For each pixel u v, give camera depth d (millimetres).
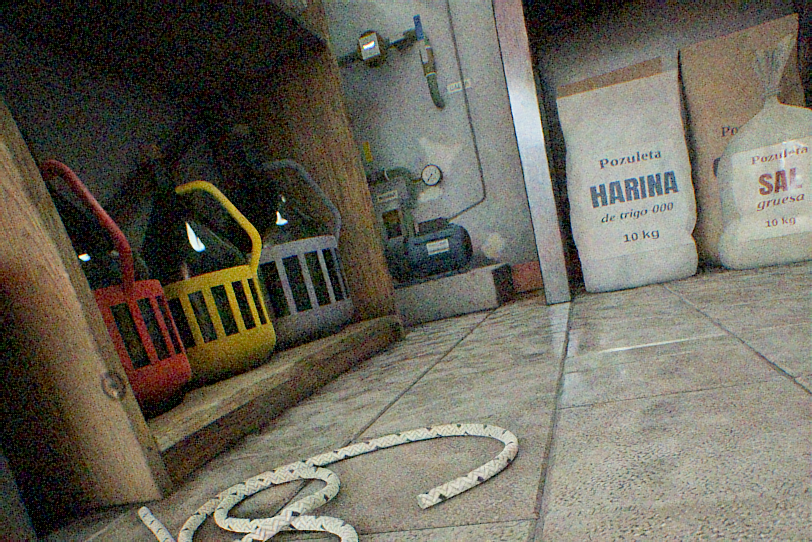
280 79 969
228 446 616
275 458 526
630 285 1162
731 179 1042
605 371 544
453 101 1437
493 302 1338
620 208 1082
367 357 1021
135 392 556
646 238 1113
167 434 500
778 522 234
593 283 1189
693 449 328
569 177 1145
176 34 763
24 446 502
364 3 1367
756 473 281
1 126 363
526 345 774
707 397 408
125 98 848
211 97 1009
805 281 813
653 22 1256
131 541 406
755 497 262
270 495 428
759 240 1058
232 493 425
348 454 466
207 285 703
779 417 342
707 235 1249
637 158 1044
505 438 400
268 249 878
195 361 731
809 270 918
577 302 1118
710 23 1233
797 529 226
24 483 528
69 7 658
